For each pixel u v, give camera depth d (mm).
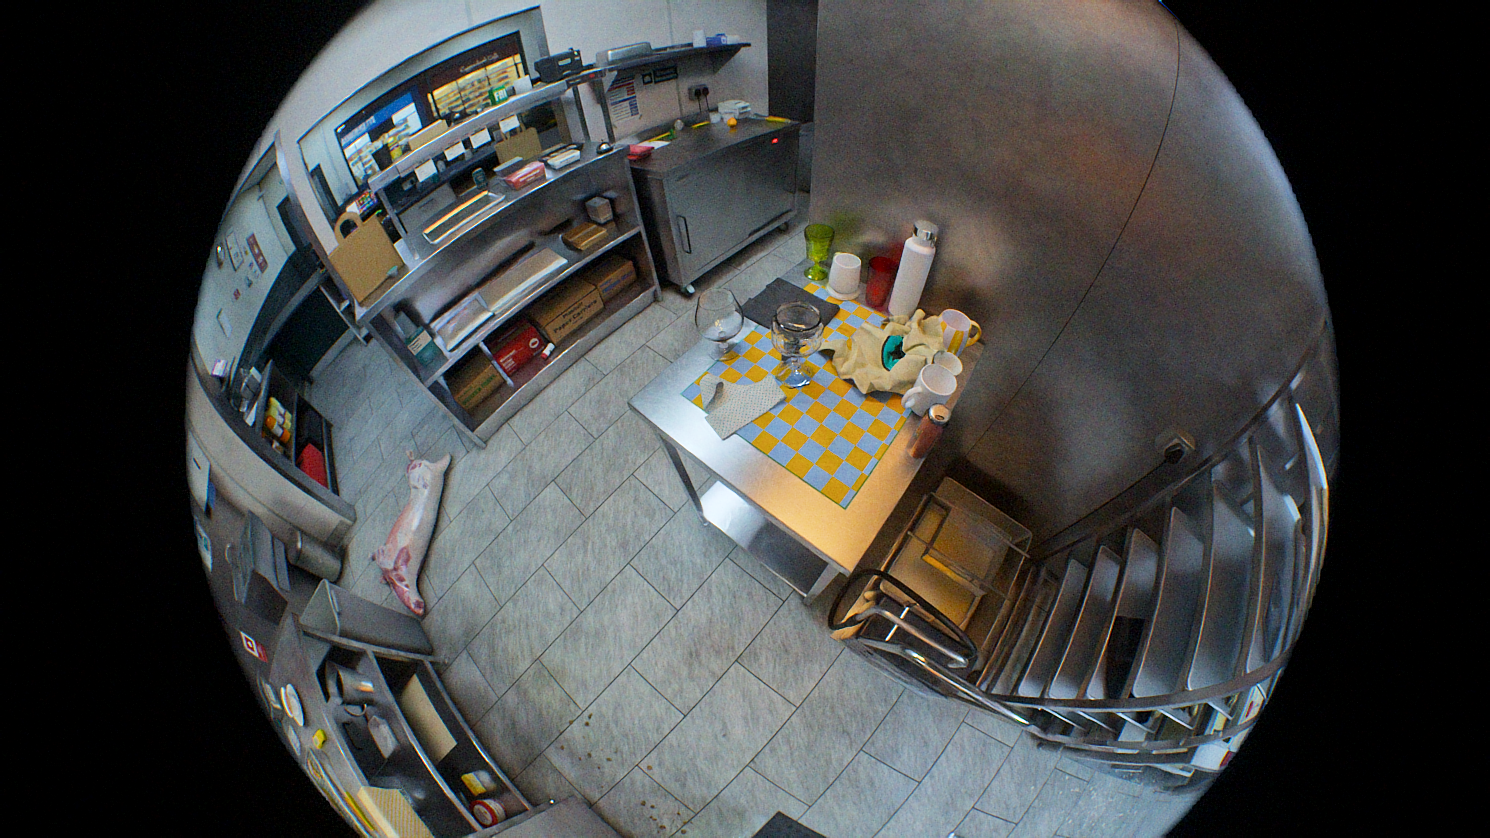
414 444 1835
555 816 676
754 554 1325
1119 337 628
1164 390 596
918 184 744
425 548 1436
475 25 771
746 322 967
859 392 836
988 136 558
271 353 1556
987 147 577
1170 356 544
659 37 1544
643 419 842
